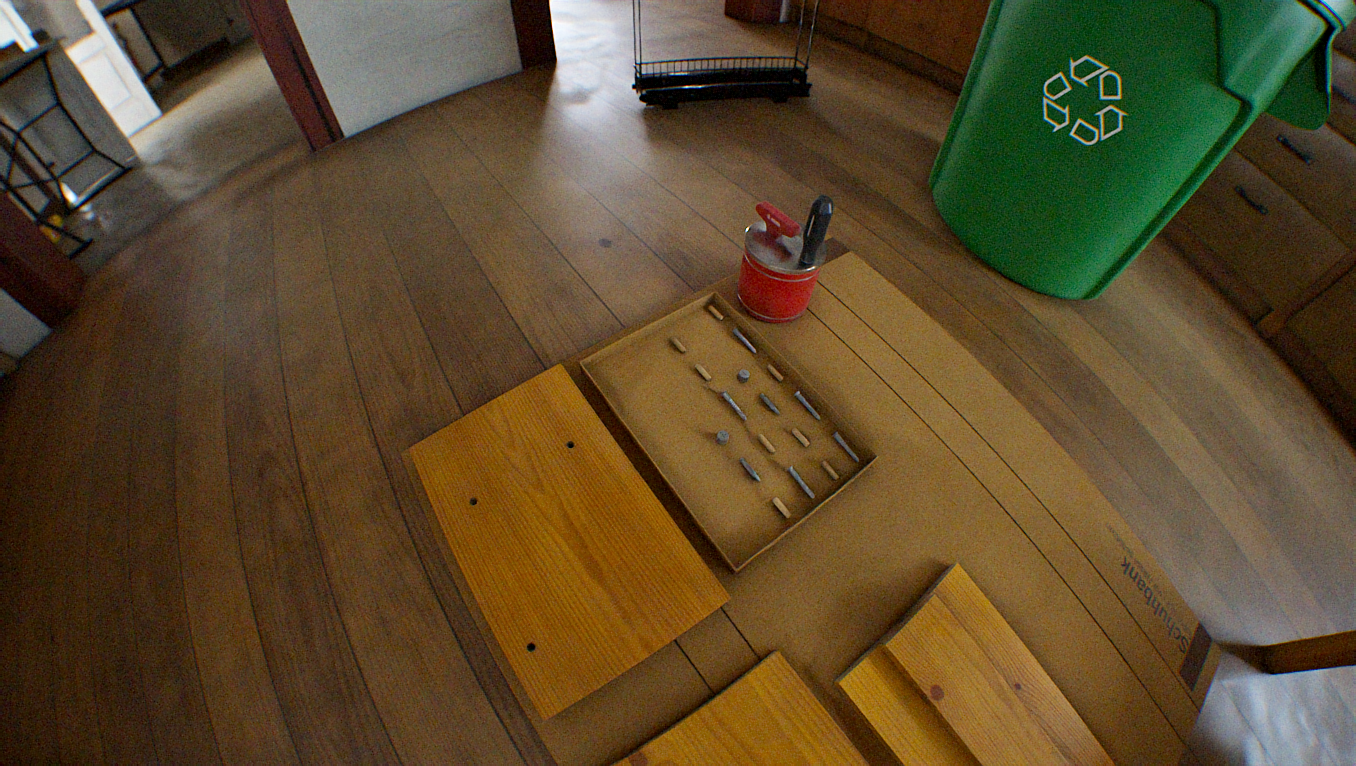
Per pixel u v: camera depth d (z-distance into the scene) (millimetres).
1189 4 274
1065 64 469
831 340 705
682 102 1126
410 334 728
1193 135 395
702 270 793
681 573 494
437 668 468
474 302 761
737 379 664
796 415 633
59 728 329
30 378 716
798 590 514
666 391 654
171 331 766
